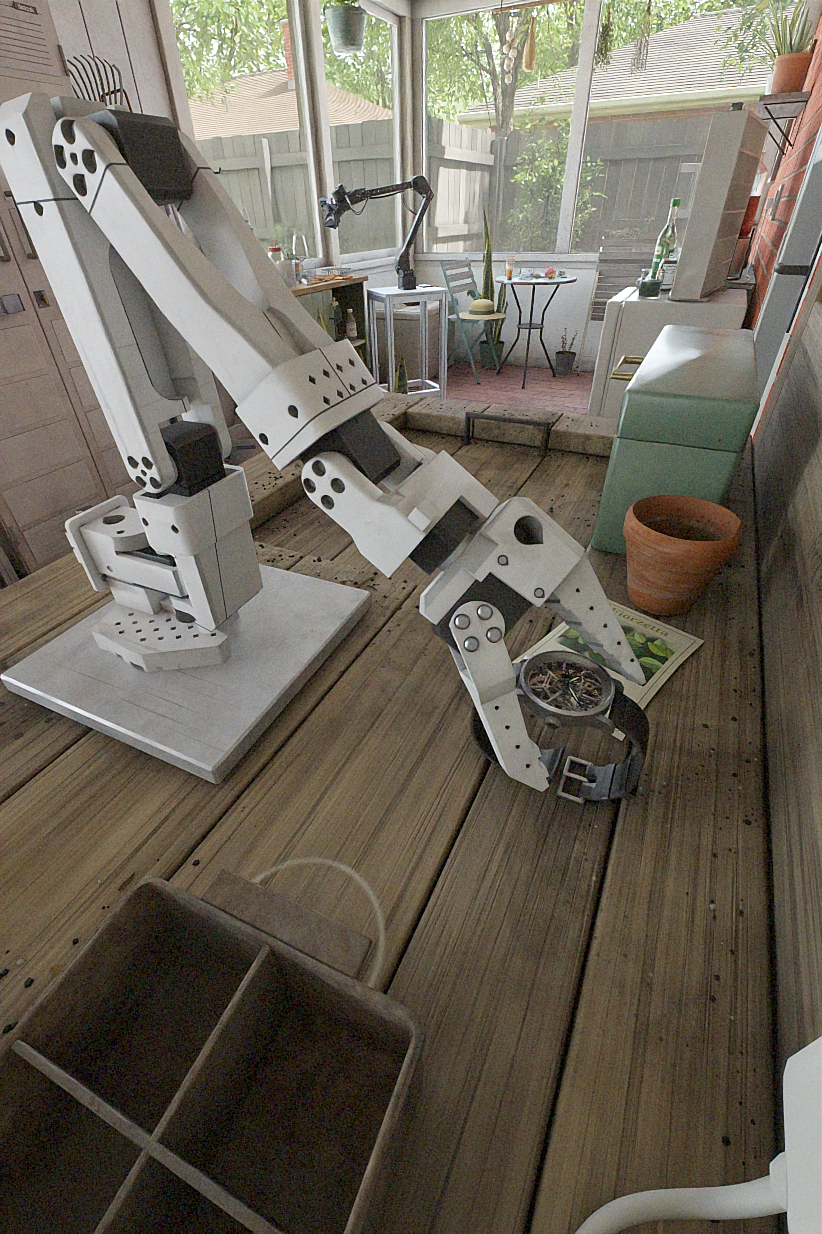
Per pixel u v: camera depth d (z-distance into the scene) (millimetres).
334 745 298
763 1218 154
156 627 338
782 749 269
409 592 418
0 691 339
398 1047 175
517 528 242
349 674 344
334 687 335
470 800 270
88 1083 180
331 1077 181
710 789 270
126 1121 135
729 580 418
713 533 373
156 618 346
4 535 1898
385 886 235
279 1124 171
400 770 284
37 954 216
